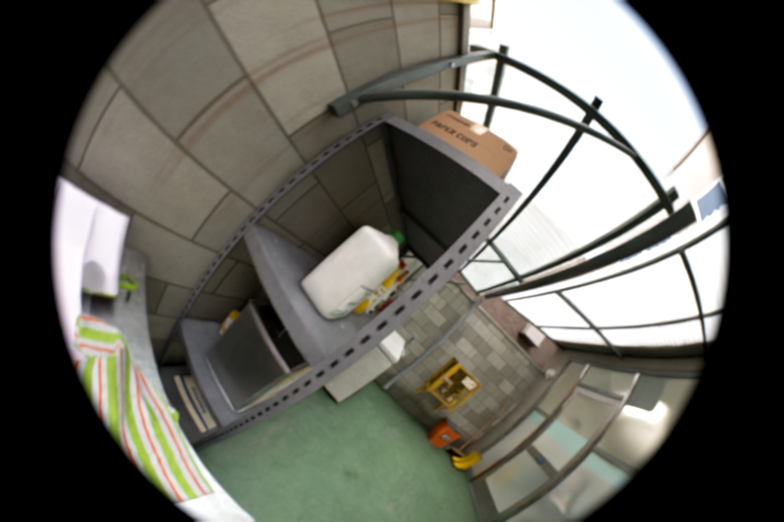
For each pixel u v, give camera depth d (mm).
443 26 330
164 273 289
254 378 361
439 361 2656
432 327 2874
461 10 273
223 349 394
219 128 242
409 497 636
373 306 827
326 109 400
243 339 402
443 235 899
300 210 601
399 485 771
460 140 540
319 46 247
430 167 574
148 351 111
